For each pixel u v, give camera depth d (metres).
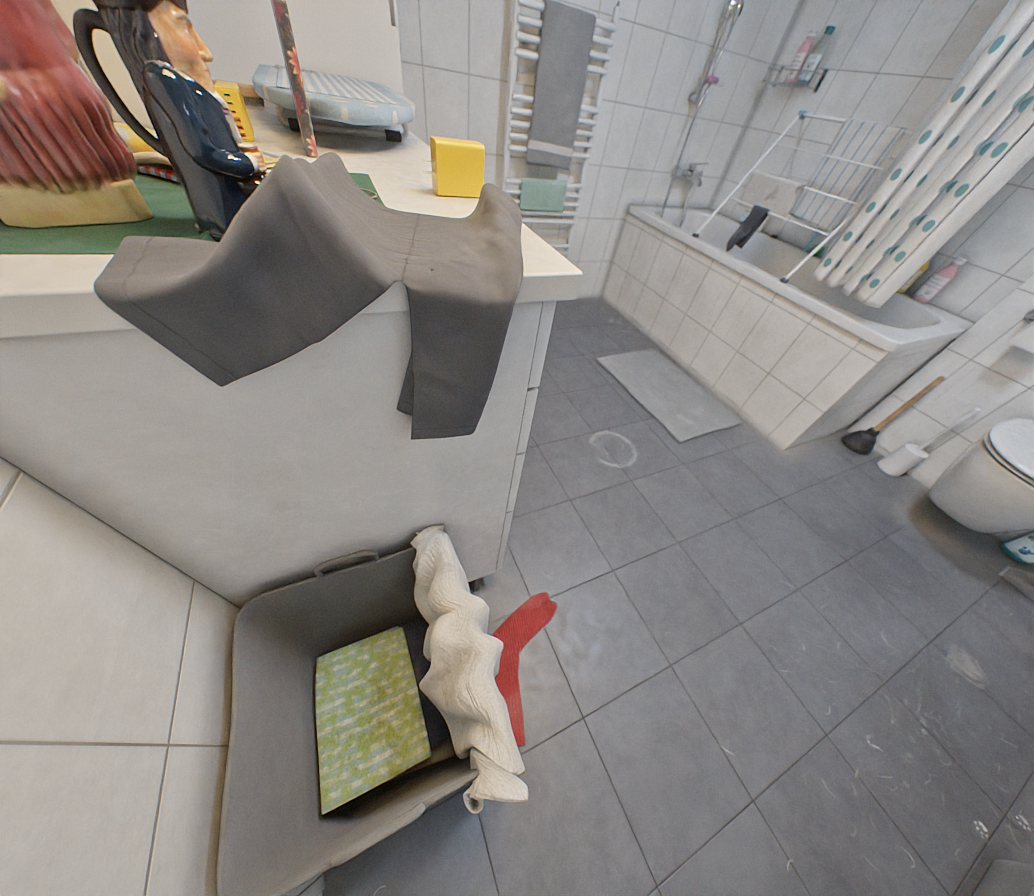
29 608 0.273
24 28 0.220
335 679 0.700
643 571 1.131
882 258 1.221
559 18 1.361
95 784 0.289
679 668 0.950
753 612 1.087
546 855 0.689
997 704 1.000
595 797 0.754
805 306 1.423
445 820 0.702
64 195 0.263
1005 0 1.257
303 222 0.244
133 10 0.208
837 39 1.662
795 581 1.182
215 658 0.483
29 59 0.225
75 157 0.254
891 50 1.521
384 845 0.669
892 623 1.126
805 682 0.970
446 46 1.367
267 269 0.251
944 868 0.754
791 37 1.811
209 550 0.452
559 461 1.408
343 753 0.630
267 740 0.498
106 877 0.280
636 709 0.873
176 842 0.351
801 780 0.822
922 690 0.998
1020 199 1.321
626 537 1.209
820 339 1.409
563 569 1.098
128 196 0.285
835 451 1.702
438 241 0.358
